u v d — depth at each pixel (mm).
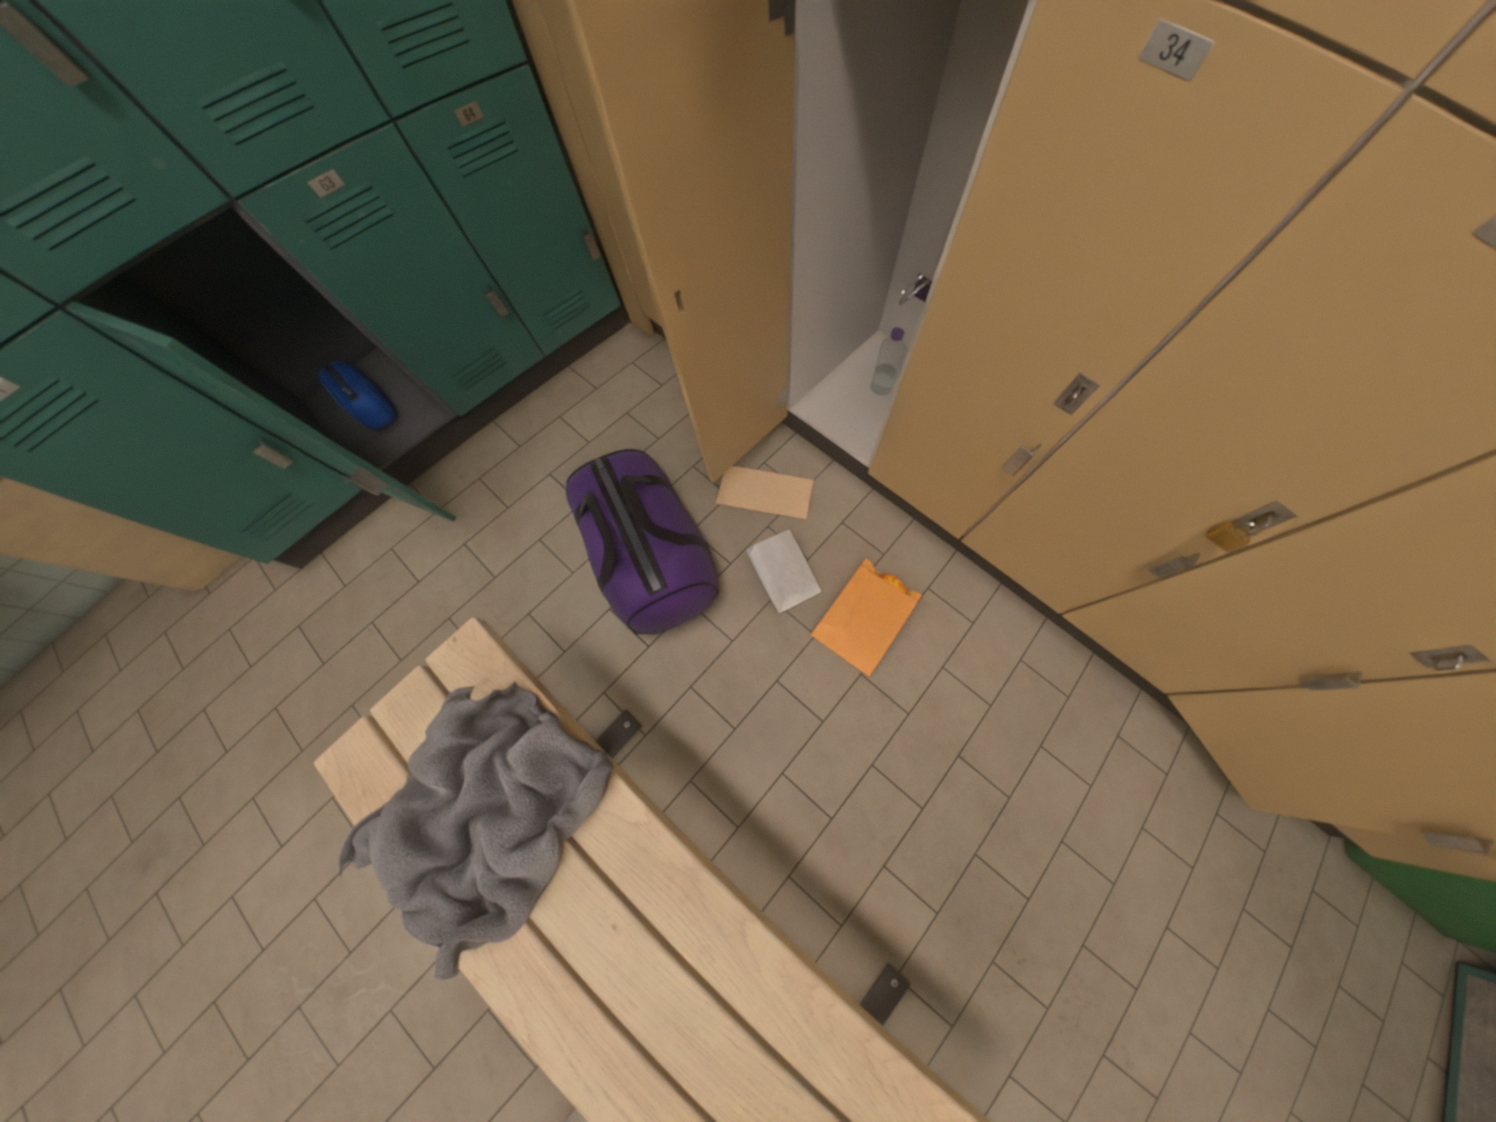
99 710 932
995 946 861
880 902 886
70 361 557
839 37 544
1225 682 806
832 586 1142
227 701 965
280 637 1029
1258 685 751
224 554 1061
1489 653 444
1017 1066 781
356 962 795
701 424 906
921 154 882
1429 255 293
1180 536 653
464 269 952
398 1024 762
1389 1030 791
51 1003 705
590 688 1023
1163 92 337
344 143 675
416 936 446
